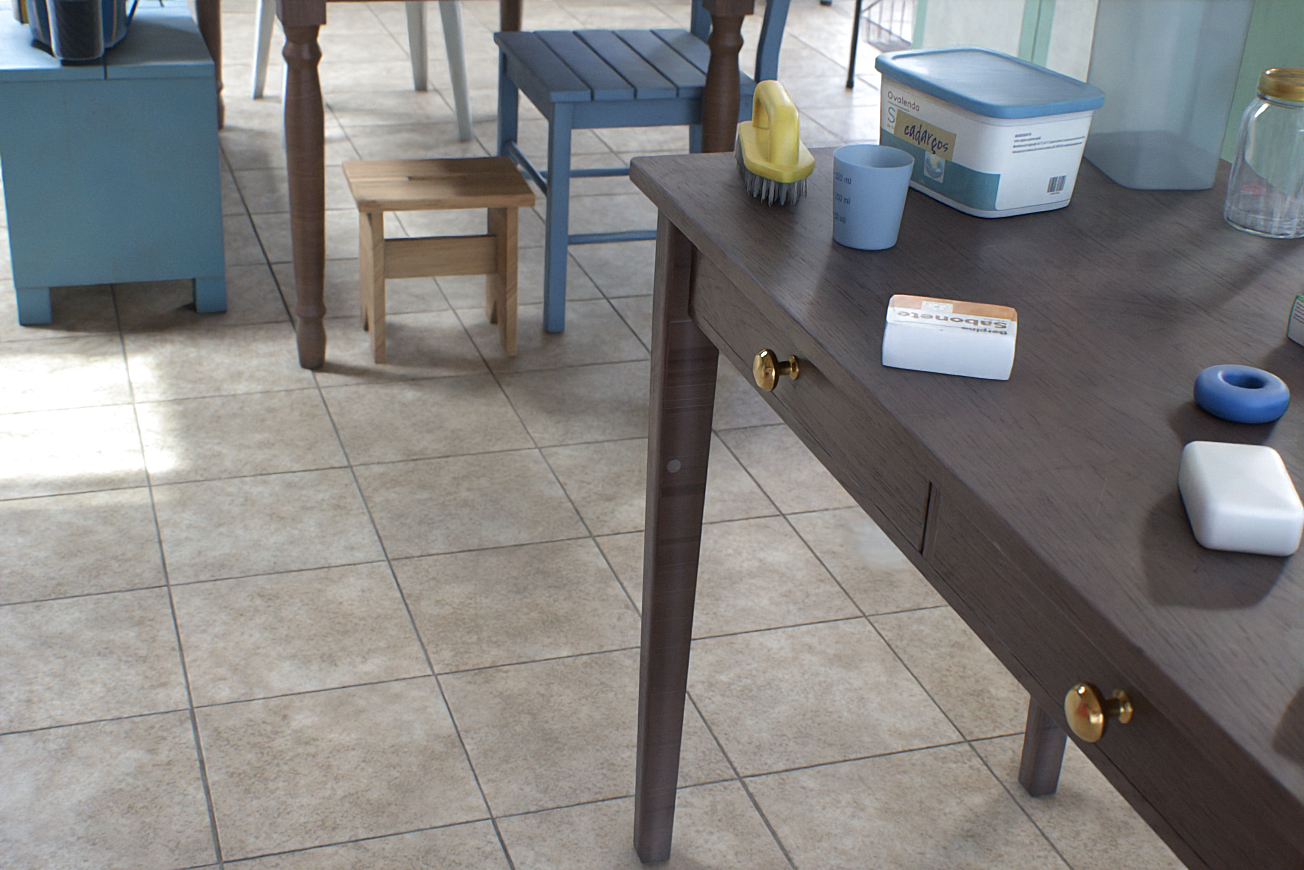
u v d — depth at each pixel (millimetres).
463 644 2372
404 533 2629
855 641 2429
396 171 3165
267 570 2516
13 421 2888
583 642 2392
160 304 3352
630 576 2552
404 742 2173
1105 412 1233
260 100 4582
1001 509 1098
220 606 2425
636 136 4476
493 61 5051
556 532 2655
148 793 2062
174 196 3213
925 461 1176
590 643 2391
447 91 4751
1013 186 1579
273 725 2190
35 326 3232
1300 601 1017
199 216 3243
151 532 2594
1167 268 1498
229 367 3117
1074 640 1095
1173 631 981
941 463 1156
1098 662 1072
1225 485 1071
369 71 4887
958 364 1272
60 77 3062
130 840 1987
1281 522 1049
